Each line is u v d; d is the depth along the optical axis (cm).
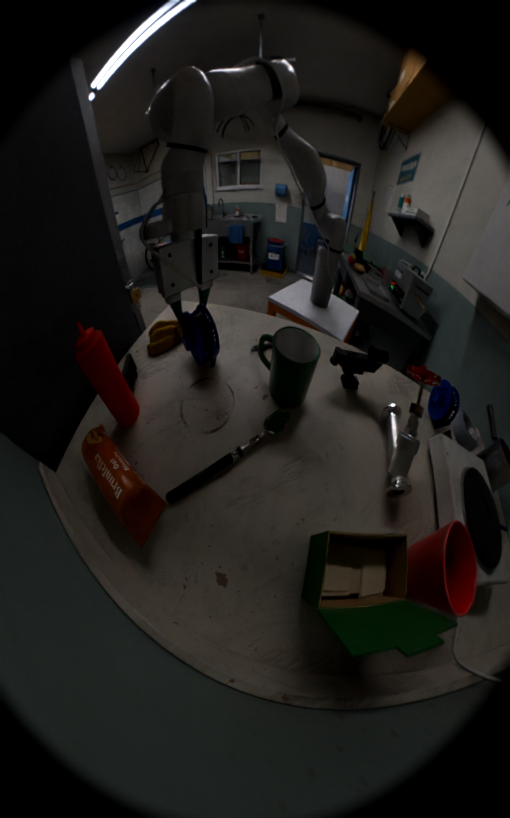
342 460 26.5
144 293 281.4
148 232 15.8
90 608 8.6
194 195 16.2
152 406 32.0
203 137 10.8
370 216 146.1
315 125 100.7
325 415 30.9
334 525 21.6
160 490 24.4
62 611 5.7
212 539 21.4
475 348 29.8
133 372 33.4
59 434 27.1
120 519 16.8
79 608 7.4
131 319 44.0
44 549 8.7
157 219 286.3
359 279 83.8
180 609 16.2
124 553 19.0
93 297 28.7
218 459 27.1
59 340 23.0
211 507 23.6
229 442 28.5
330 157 130.7
